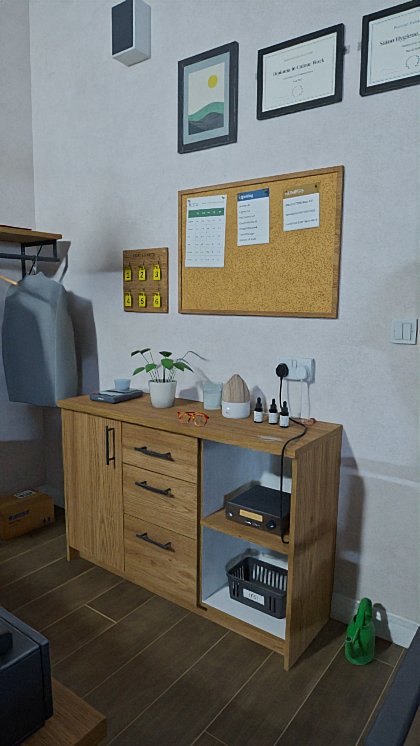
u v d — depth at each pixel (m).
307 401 1.913
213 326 2.141
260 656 1.725
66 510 2.310
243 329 2.050
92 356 2.645
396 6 1.534
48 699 0.563
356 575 1.873
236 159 1.975
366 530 1.828
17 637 0.556
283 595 1.747
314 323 1.857
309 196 1.794
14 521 2.555
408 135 1.582
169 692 1.559
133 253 2.354
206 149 2.055
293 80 1.779
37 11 2.597
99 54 2.359
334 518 1.866
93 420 2.112
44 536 2.589
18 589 2.108
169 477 1.881
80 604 2.012
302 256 1.841
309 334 1.875
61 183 2.635
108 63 2.331
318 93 1.730
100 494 2.143
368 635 1.682
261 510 1.741
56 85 2.571
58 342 2.362
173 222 2.206
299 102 1.776
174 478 1.866
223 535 1.964
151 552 1.991
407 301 1.646
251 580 2.010
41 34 2.598
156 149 2.216
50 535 2.601
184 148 2.092
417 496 1.701
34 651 0.540
